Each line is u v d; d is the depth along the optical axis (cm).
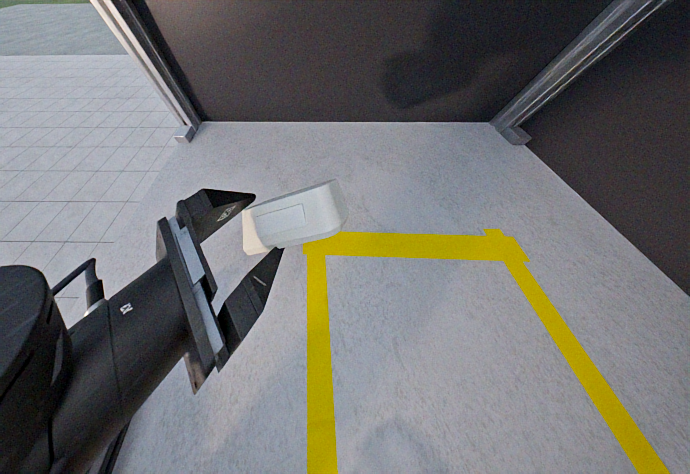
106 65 253.5
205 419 22.0
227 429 21.6
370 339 26.3
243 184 43.6
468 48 40.7
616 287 29.9
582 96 40.1
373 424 21.7
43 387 7.2
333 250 34.0
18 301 7.2
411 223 37.1
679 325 26.9
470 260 32.7
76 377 9.2
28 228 107.1
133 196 120.0
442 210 38.8
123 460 20.3
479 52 41.3
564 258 32.7
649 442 20.7
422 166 46.5
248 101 52.7
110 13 33.5
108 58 269.4
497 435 21.1
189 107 52.6
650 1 30.3
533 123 48.8
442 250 33.8
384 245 34.4
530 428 21.4
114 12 32.7
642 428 21.3
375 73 45.6
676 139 30.0
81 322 11.1
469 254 33.3
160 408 22.6
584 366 24.4
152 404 22.8
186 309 11.8
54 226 107.7
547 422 21.6
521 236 35.2
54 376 7.7
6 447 6.3
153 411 22.4
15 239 103.1
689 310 28.0
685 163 29.3
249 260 33.1
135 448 20.8
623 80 34.9
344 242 34.8
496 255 33.1
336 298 29.4
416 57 42.4
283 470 19.8
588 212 38.2
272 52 42.1
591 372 24.1
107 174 131.9
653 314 27.7
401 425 21.6
